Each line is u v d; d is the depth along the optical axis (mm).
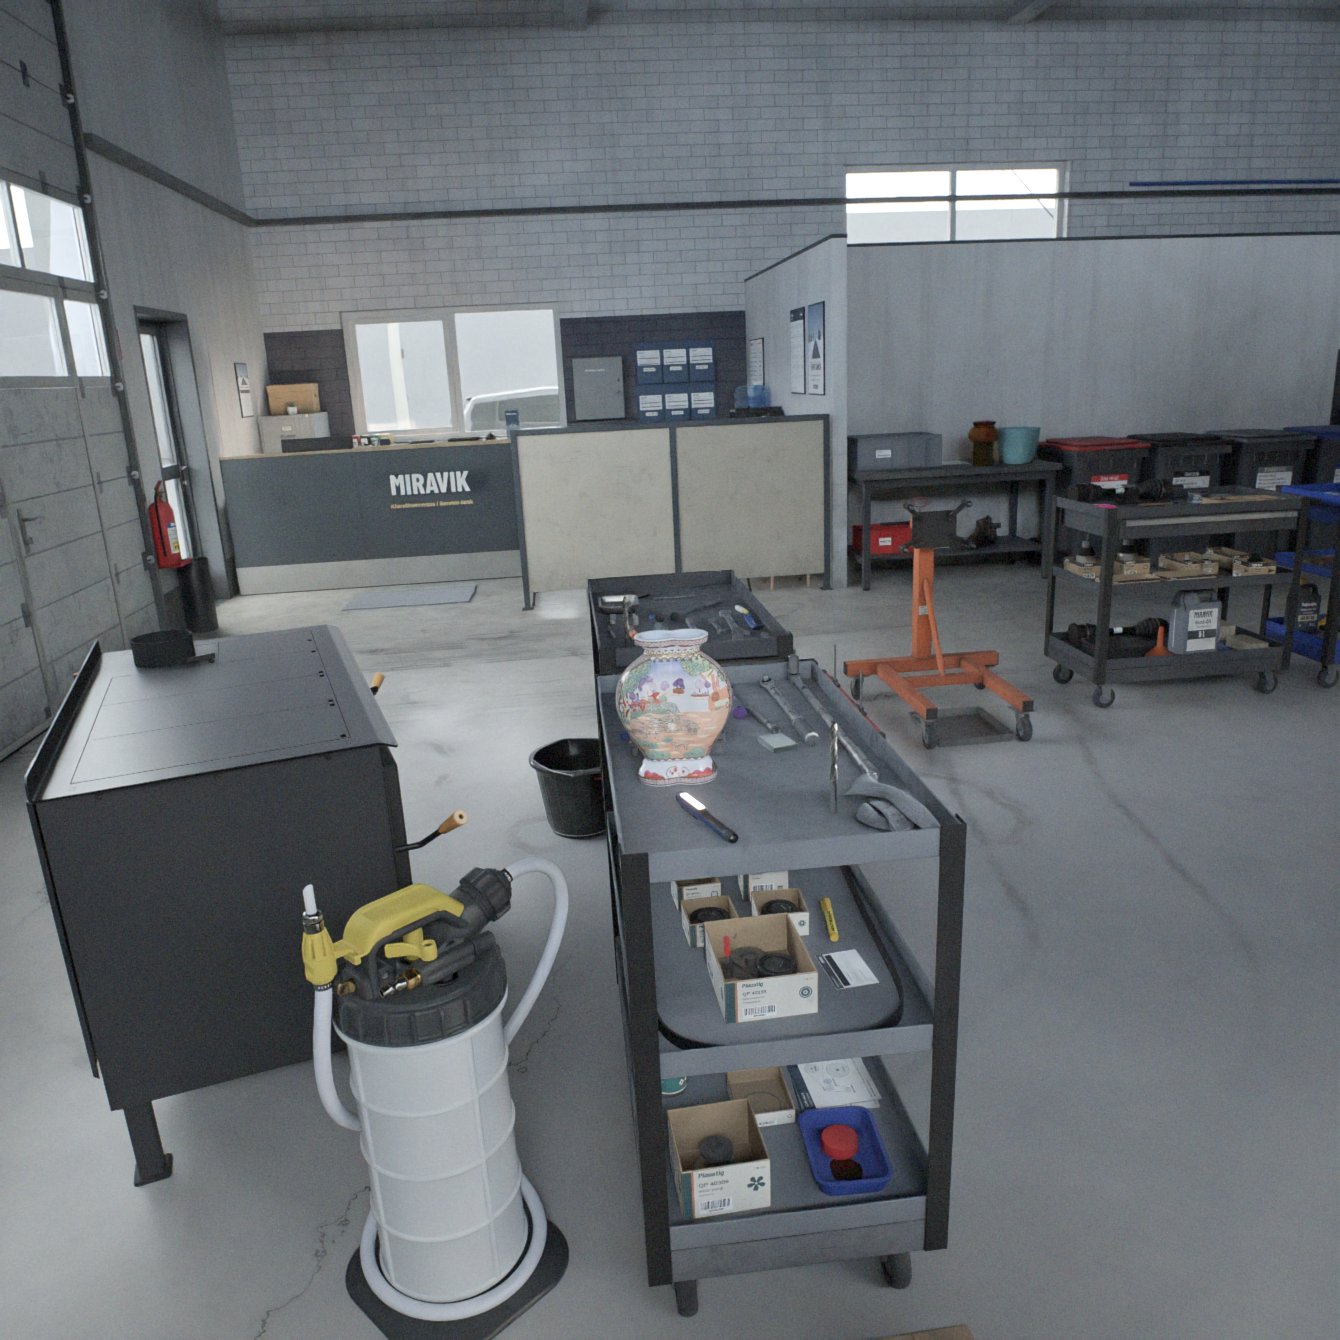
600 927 2910
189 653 2649
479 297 9354
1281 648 4451
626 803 1657
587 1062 2335
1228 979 2515
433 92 8854
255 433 8807
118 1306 1742
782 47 9040
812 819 1565
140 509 6168
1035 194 9510
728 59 9022
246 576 7912
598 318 9512
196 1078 2002
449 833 3566
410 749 4409
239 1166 2060
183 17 7606
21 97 5000
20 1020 2582
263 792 1921
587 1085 2259
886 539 7150
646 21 8872
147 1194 1994
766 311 8691
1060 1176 1935
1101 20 9241
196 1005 1968
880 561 7735
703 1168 1698
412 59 8766
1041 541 7597
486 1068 1619
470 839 3512
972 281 7241
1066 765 3892
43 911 3140
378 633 6516
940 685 4461
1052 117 9431
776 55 9053
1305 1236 1765
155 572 6278
